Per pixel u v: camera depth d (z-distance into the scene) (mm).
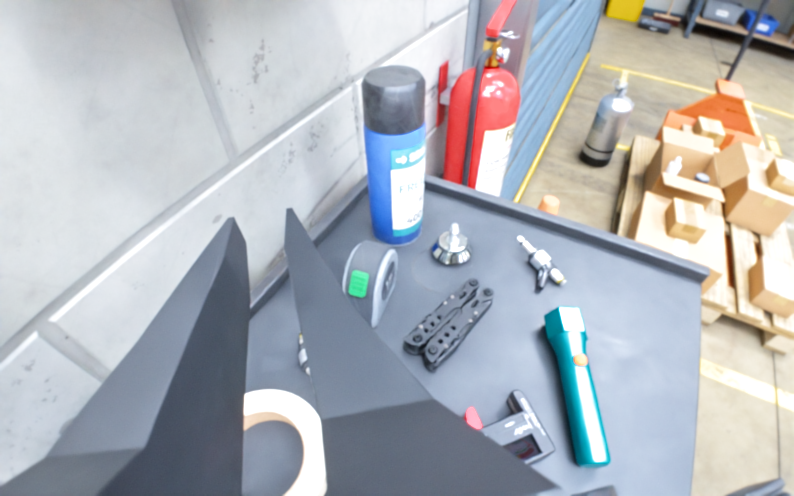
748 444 1130
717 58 3485
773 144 2379
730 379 1289
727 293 1379
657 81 3032
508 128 748
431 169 921
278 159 434
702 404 1237
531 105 1454
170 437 55
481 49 876
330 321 64
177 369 59
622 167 2183
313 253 78
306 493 270
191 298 70
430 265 448
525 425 298
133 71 256
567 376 327
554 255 453
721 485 1057
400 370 56
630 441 307
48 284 253
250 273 463
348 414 51
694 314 389
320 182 527
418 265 448
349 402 53
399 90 324
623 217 1682
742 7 3571
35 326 256
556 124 2426
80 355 298
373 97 331
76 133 237
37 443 277
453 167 837
